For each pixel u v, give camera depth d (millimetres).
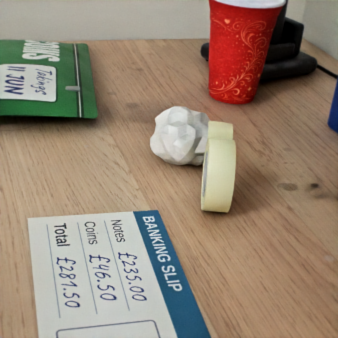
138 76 714
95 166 524
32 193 479
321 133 619
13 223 443
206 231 454
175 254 425
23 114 562
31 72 613
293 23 738
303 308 389
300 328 374
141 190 496
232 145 457
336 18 832
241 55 631
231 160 447
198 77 727
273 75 727
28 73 610
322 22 864
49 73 619
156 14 842
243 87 652
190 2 848
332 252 444
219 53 639
